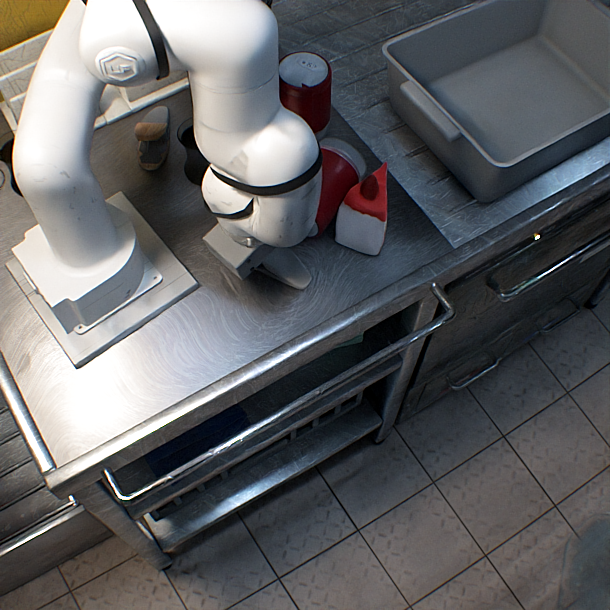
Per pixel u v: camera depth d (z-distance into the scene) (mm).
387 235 1038
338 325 968
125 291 949
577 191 1070
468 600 1674
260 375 940
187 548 1720
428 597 1678
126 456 911
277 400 1323
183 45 594
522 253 1277
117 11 583
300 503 1773
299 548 1725
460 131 970
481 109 1140
